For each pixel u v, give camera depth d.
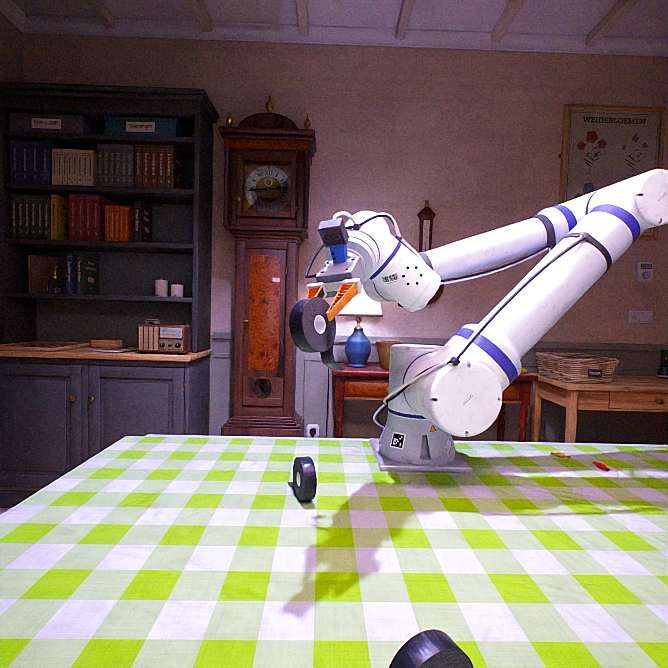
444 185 2.570
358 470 1.003
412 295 0.862
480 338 0.867
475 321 2.615
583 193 2.567
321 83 2.531
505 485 0.939
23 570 0.590
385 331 2.612
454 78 2.538
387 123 2.547
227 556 0.638
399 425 1.056
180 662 0.445
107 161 2.297
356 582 0.585
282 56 2.521
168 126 2.289
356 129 2.547
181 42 2.510
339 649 0.468
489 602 0.552
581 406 2.195
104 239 2.374
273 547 0.666
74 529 0.702
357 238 0.778
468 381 0.834
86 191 2.317
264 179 2.365
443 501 0.849
